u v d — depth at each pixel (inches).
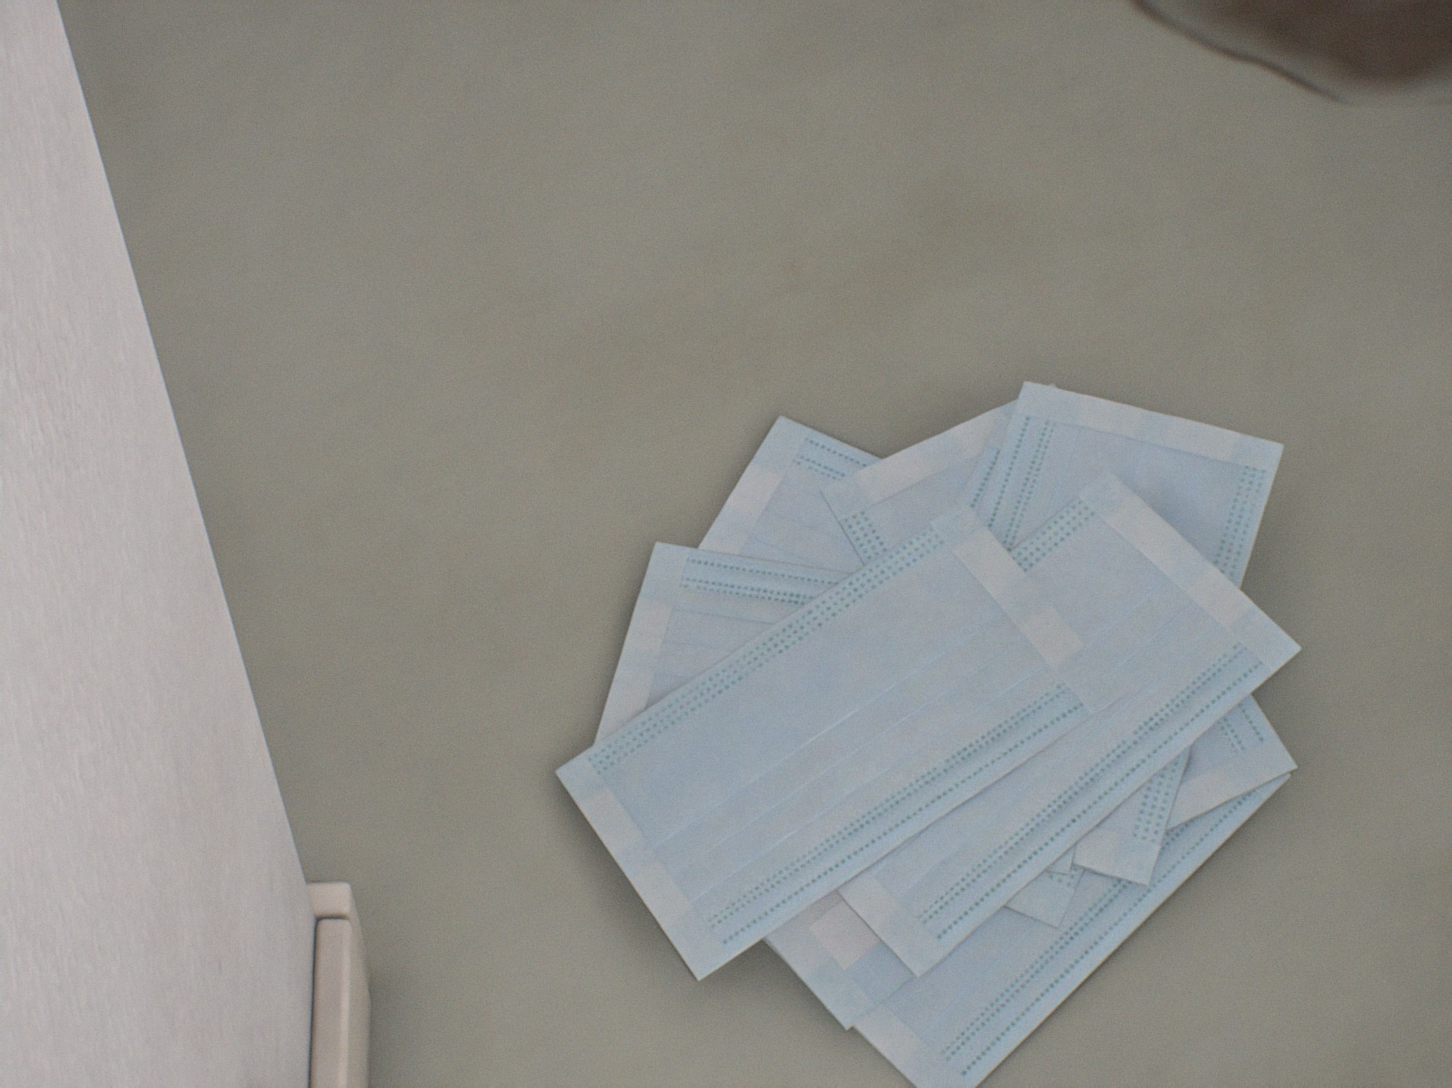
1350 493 46.26
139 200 48.22
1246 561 43.96
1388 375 47.18
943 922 41.77
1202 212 48.44
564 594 45.30
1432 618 45.36
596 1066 42.13
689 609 44.76
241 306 47.40
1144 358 47.24
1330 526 46.01
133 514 26.10
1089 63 49.67
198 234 47.96
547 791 43.91
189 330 47.19
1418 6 50.25
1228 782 43.12
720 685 43.78
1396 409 46.92
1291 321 47.58
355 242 47.94
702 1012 42.49
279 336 47.17
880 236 48.15
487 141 48.82
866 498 45.45
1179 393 46.98
